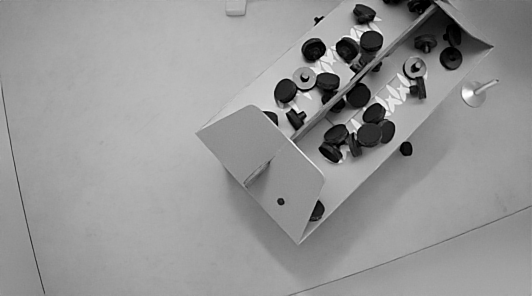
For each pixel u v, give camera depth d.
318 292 0.598
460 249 0.559
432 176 0.663
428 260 0.565
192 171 0.664
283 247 0.646
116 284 0.636
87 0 0.710
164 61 0.692
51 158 0.667
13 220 0.614
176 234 0.649
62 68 0.691
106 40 0.698
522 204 0.655
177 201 0.657
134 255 0.643
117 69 0.690
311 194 0.366
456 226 0.650
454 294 0.395
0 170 0.618
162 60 0.692
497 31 0.702
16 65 0.692
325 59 0.431
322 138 0.419
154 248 0.645
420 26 0.438
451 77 0.429
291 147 0.356
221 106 0.680
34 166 0.664
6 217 0.597
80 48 0.696
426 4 0.422
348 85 0.365
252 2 0.708
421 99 0.425
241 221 0.652
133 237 0.648
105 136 0.672
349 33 0.436
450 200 0.657
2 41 0.699
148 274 0.639
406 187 0.660
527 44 0.699
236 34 0.699
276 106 0.424
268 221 0.652
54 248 0.644
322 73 0.421
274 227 0.651
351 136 0.398
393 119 0.422
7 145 0.659
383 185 0.661
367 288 0.532
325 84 0.405
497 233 0.567
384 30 0.437
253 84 0.427
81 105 0.680
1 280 0.536
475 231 0.633
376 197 0.658
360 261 0.643
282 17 0.704
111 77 0.688
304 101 0.425
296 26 0.701
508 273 0.393
